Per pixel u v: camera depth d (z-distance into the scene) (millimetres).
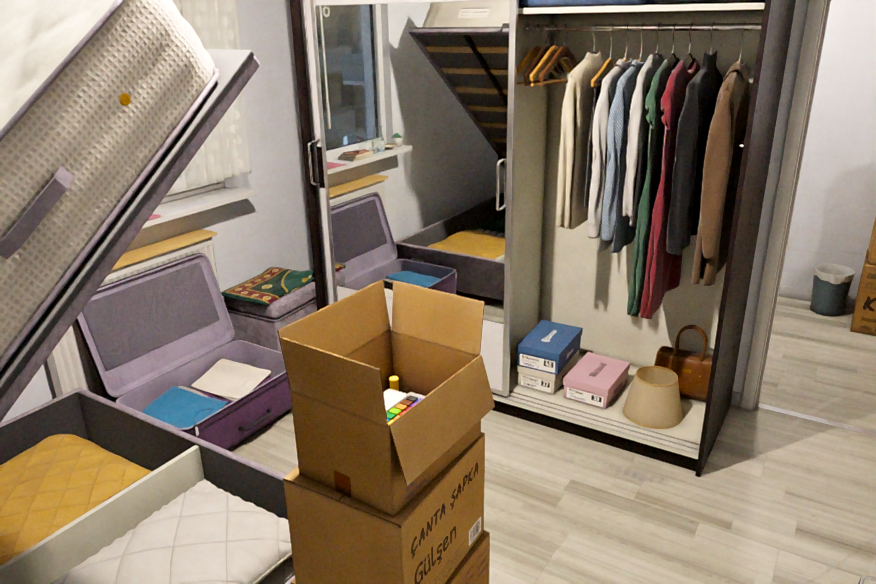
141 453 2703
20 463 2479
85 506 2260
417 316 1804
